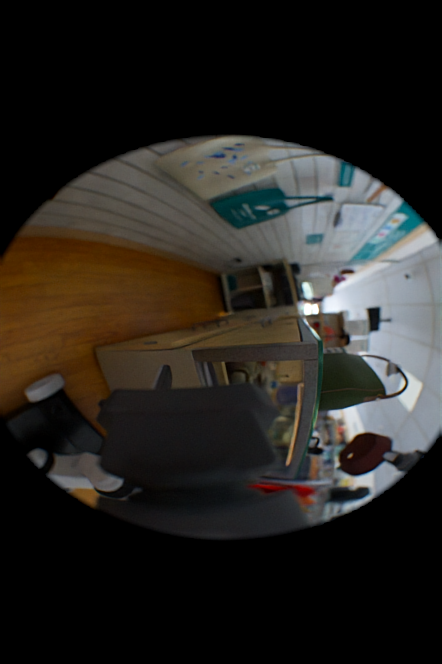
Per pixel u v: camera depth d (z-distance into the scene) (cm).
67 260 44.4
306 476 73.2
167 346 33.2
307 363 21.6
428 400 63.6
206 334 45.2
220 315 193.4
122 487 12.8
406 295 116.7
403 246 61.4
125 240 68.0
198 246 103.5
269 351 23.8
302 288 176.4
